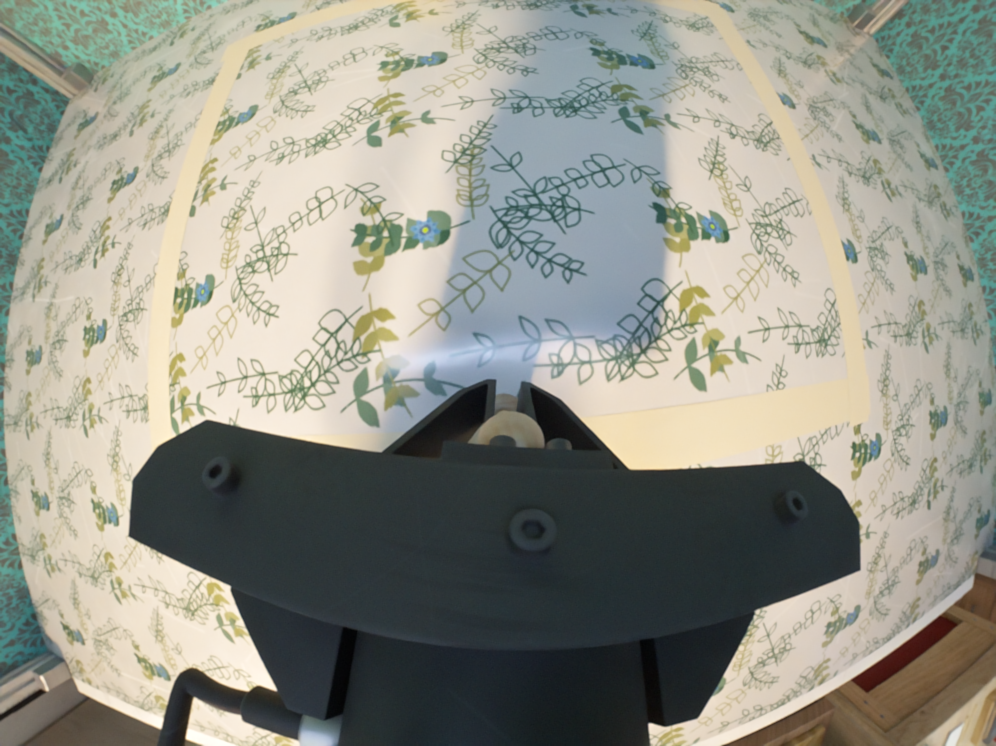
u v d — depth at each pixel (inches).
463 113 6.80
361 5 7.13
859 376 6.63
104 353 6.33
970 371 6.82
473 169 6.70
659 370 6.54
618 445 6.45
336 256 6.56
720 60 7.19
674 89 7.00
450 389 6.46
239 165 6.69
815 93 7.29
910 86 7.43
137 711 5.61
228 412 6.35
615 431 6.46
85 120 6.87
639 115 6.89
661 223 6.70
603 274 6.61
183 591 6.01
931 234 7.11
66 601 5.69
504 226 6.63
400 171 6.68
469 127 6.77
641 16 7.24
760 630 6.22
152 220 6.59
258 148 6.72
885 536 6.40
